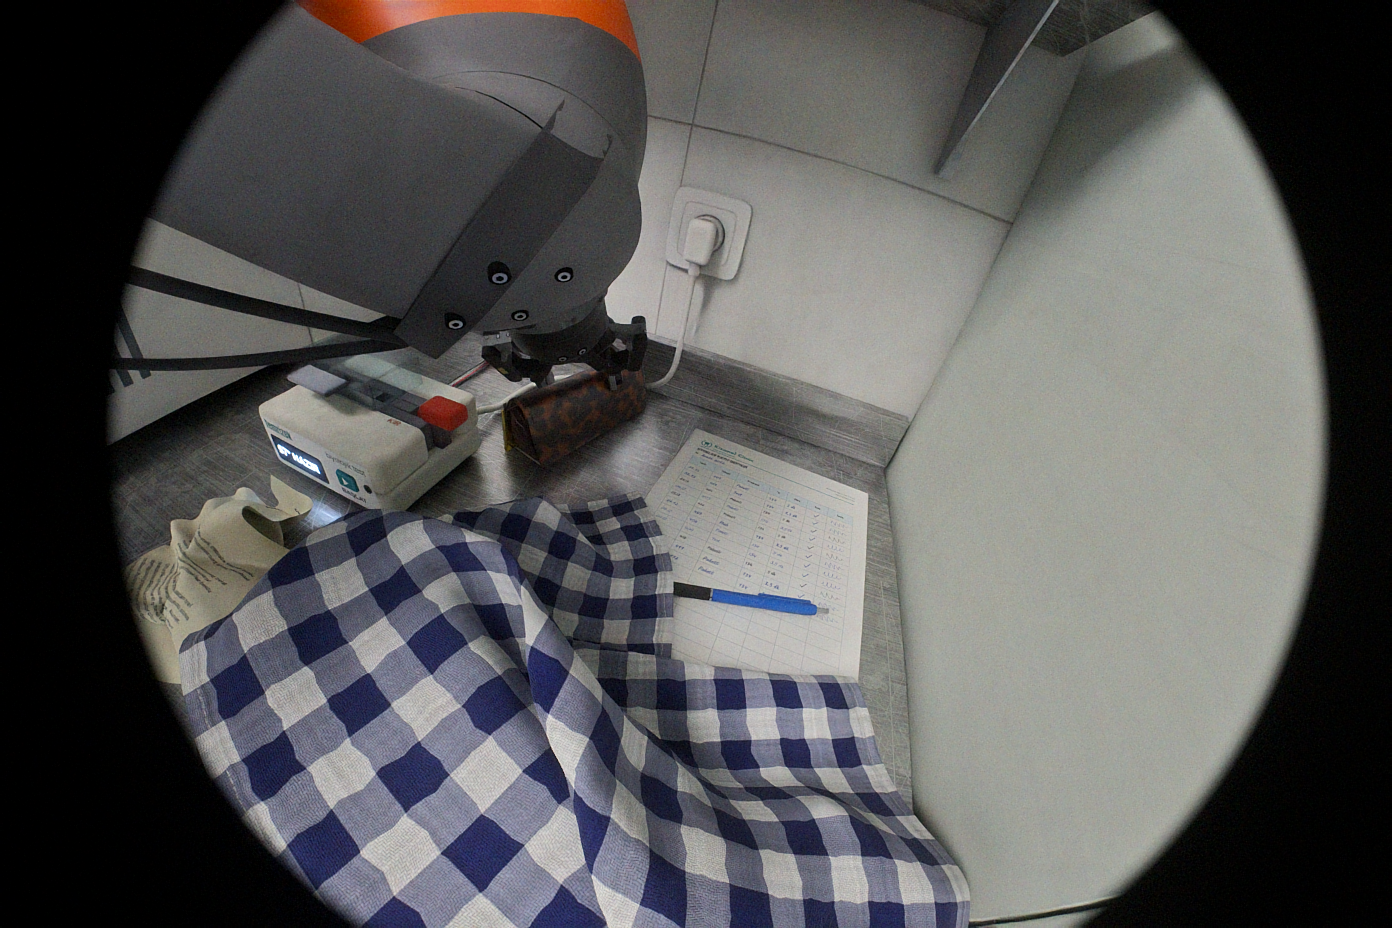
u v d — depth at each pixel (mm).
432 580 162
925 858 153
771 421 518
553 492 364
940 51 306
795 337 477
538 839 107
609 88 122
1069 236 263
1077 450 209
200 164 62
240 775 93
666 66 363
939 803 207
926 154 353
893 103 338
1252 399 116
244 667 114
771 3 316
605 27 115
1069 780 139
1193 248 154
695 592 291
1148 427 164
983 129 329
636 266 477
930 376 461
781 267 441
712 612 290
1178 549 132
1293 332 103
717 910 106
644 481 402
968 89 306
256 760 98
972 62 304
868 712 243
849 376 485
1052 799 142
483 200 100
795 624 296
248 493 247
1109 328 206
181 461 272
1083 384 218
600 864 100
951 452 365
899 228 393
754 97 362
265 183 71
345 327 128
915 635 317
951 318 424
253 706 109
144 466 254
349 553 156
